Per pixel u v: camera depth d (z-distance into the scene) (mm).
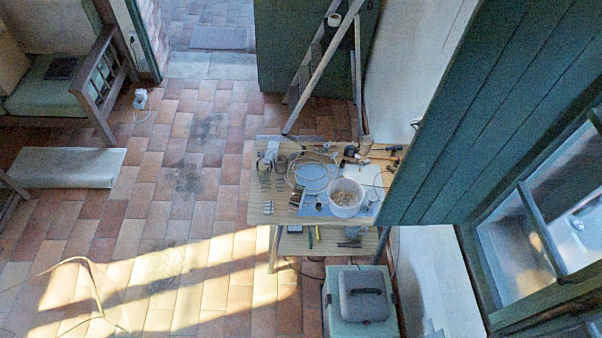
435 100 844
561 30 707
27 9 2544
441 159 1043
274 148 1822
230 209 2521
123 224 2402
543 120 927
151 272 2220
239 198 2580
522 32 705
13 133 2808
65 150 2718
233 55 3578
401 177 1110
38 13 2572
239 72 3426
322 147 1872
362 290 1686
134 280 2184
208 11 4031
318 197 1661
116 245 2311
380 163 1831
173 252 2305
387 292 1839
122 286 2158
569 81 820
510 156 1052
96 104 2658
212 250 2330
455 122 913
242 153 2836
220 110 3104
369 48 3021
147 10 2911
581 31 712
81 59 2741
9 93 2464
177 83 3279
